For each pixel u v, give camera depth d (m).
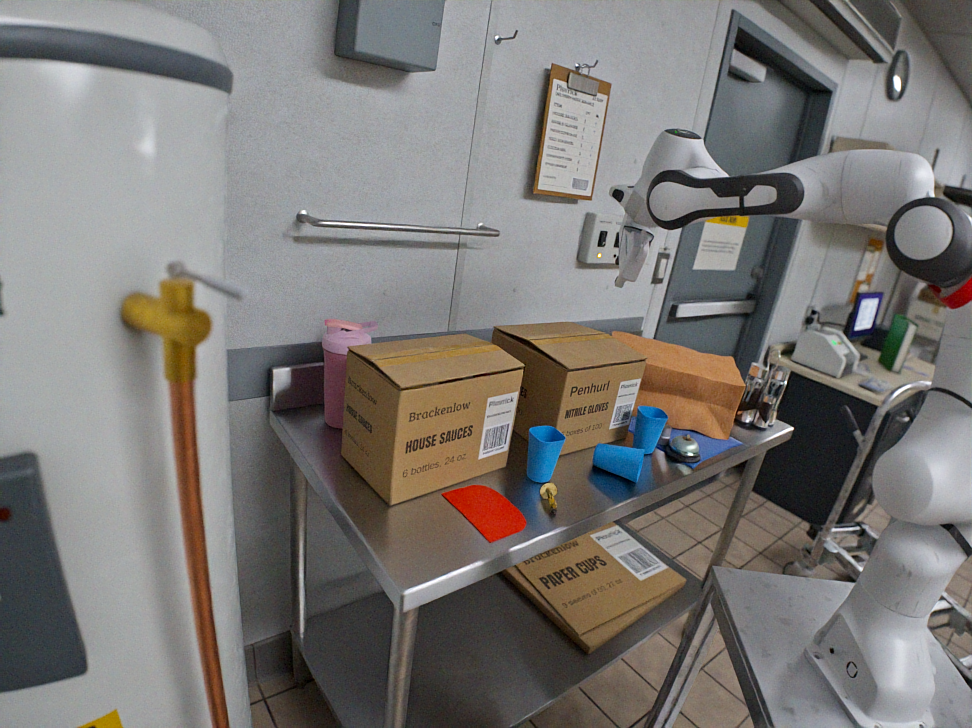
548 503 1.004
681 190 0.862
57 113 0.339
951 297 0.628
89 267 0.396
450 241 1.338
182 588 0.581
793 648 0.789
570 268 1.642
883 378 2.743
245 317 1.095
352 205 1.150
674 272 1.976
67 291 0.385
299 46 0.966
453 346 1.038
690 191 0.854
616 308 1.857
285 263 1.106
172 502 0.542
